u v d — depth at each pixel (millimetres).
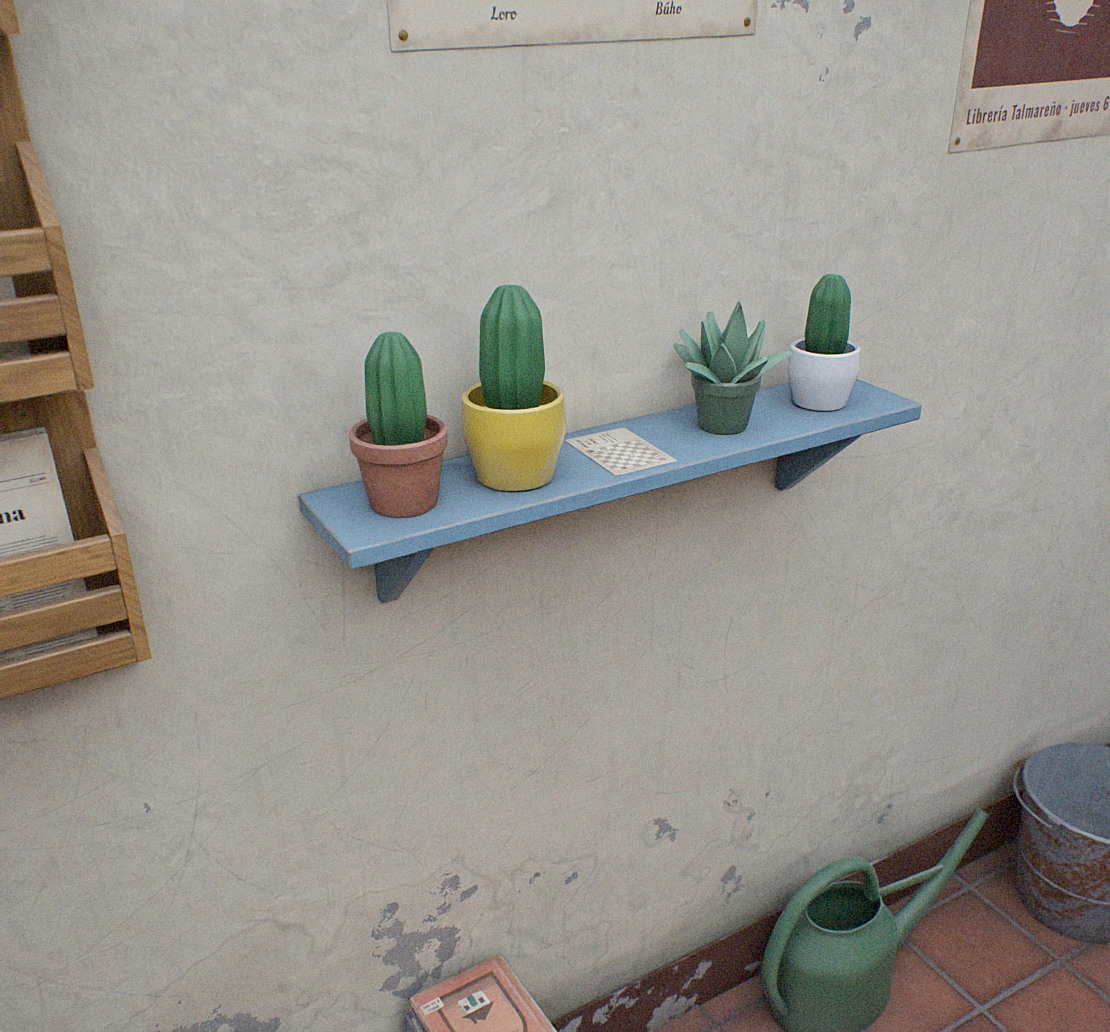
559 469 1148
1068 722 2115
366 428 1064
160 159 918
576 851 1535
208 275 975
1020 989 1863
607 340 1220
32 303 830
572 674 1396
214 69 912
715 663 1526
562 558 1311
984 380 1579
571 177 1118
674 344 1260
